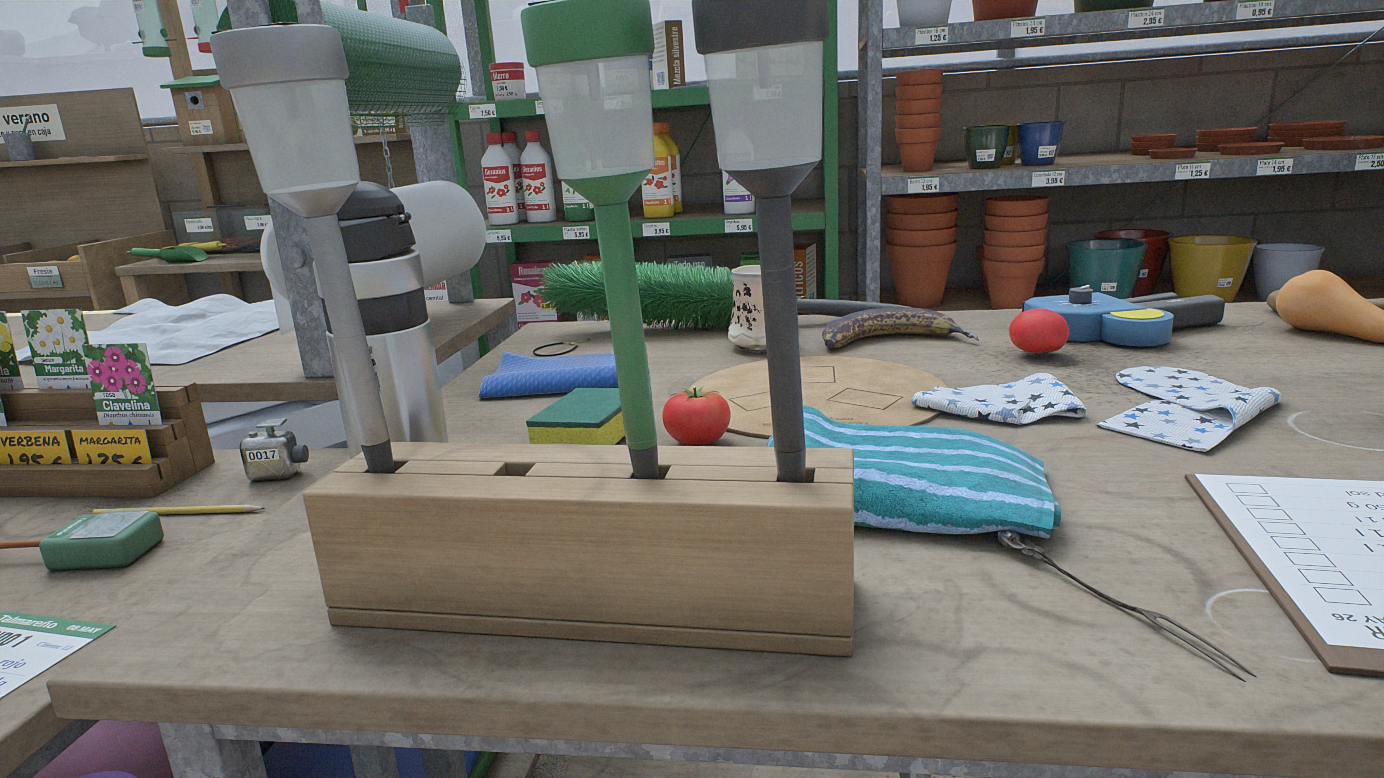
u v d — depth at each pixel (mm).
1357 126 2433
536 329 1207
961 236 2672
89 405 882
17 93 3066
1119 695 401
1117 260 2200
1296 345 914
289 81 408
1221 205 2543
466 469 491
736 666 439
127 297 2596
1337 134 2244
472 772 1396
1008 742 393
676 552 440
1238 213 2544
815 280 2696
